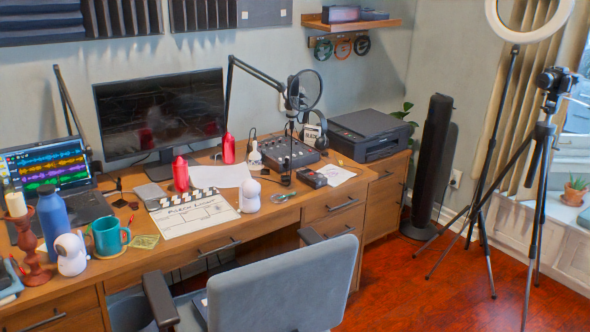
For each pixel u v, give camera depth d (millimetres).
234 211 1615
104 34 1662
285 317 1179
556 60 1992
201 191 1727
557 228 2332
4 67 1551
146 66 1850
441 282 2397
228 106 2020
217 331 1074
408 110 2958
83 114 1770
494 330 2098
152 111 1765
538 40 1901
